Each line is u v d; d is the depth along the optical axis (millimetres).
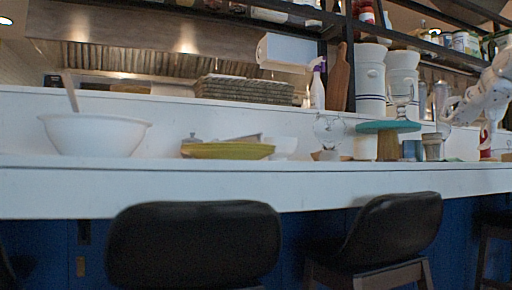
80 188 616
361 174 905
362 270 853
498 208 1698
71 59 3344
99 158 632
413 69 1554
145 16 2705
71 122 691
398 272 904
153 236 597
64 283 831
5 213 554
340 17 1415
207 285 687
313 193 837
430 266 1427
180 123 1083
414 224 825
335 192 865
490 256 1644
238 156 799
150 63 3686
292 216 1142
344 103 1325
